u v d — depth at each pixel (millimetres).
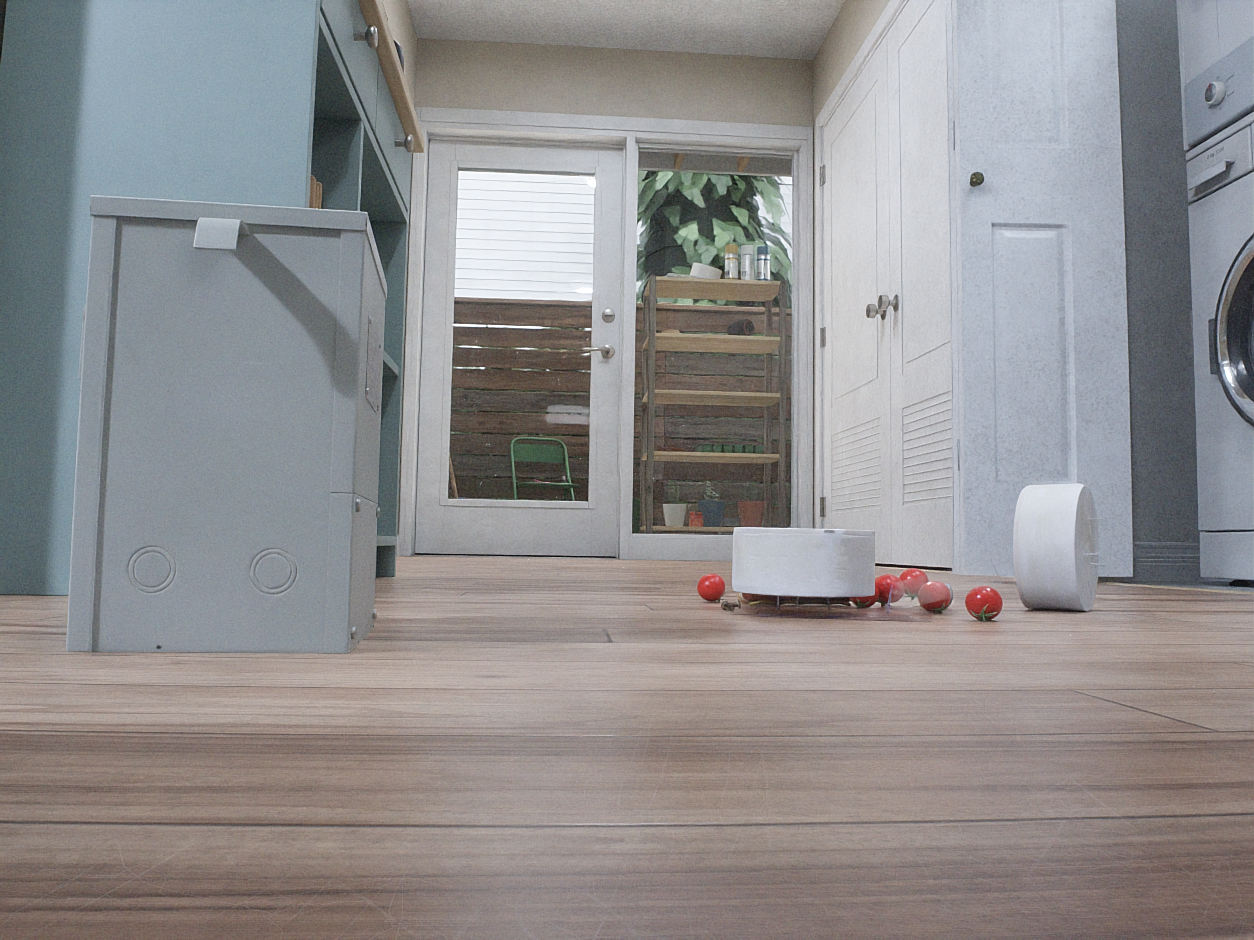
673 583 1821
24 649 589
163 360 606
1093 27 2212
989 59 2220
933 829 248
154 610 594
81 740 334
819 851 229
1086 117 2197
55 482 1109
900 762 326
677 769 312
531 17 4408
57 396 1116
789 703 447
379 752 328
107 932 172
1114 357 2154
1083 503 1139
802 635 793
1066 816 260
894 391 3536
